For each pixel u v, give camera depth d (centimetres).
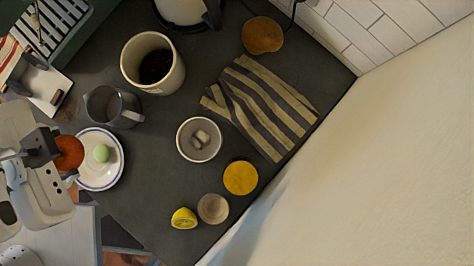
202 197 67.0
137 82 65.4
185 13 62.8
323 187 36.7
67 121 70.9
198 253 69.8
